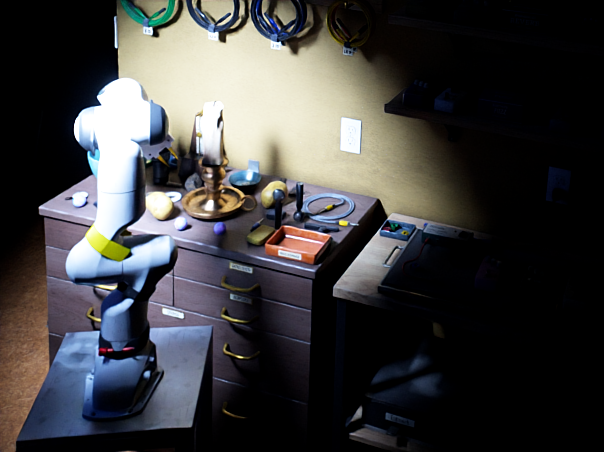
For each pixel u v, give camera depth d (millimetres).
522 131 2529
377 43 2808
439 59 2754
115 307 2224
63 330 2853
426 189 2874
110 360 2231
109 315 2223
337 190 2963
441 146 2821
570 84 2641
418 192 2885
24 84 5880
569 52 2619
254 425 2701
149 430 2157
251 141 3041
